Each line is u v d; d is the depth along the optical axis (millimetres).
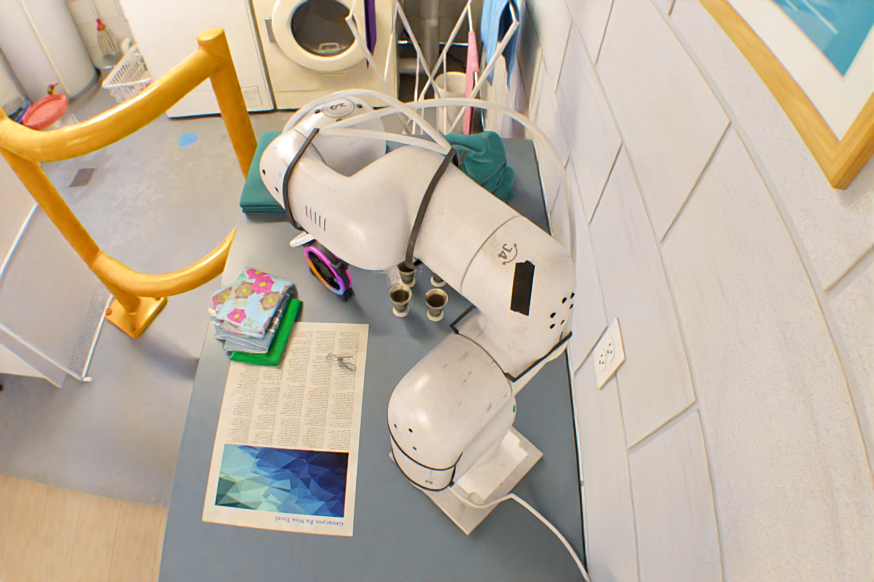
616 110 685
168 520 765
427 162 383
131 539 1434
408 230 375
